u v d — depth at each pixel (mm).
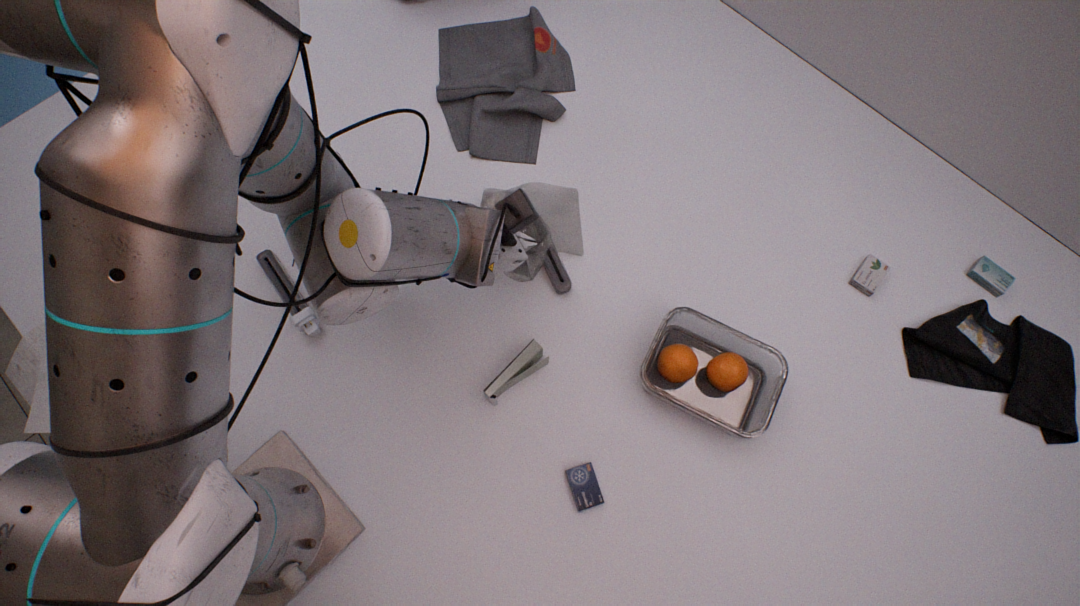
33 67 1514
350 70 1087
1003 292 938
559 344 912
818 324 932
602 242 974
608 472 847
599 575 800
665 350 862
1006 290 939
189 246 358
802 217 998
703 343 916
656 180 1018
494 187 1007
